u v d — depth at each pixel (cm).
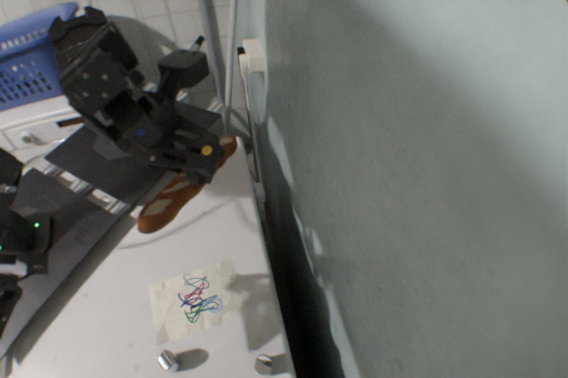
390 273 28.7
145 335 53.2
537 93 11.0
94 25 43.9
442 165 18.3
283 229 116.0
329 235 48.8
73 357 50.1
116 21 129.2
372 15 22.5
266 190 163.4
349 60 28.5
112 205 68.4
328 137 39.6
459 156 16.6
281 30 54.1
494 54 12.6
